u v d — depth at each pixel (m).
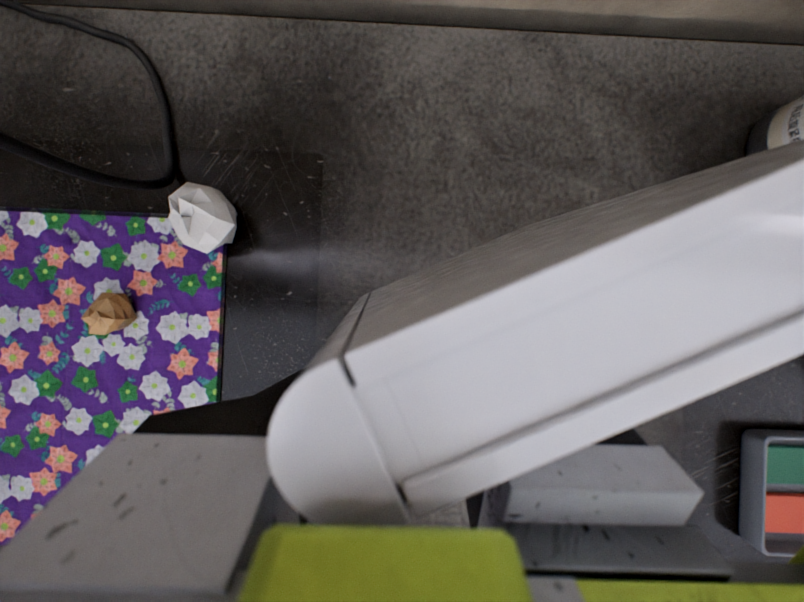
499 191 0.282
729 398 0.284
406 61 0.281
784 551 0.266
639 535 0.063
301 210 0.279
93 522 0.053
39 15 0.270
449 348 0.051
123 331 0.274
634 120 0.284
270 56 0.280
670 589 0.056
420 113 0.281
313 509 0.053
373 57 0.281
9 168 0.276
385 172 0.281
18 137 0.276
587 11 0.287
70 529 0.052
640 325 0.054
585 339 0.054
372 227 0.280
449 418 0.054
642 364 0.055
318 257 0.279
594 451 0.069
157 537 0.051
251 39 0.280
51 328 0.274
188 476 0.061
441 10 0.292
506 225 0.282
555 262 0.053
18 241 0.274
